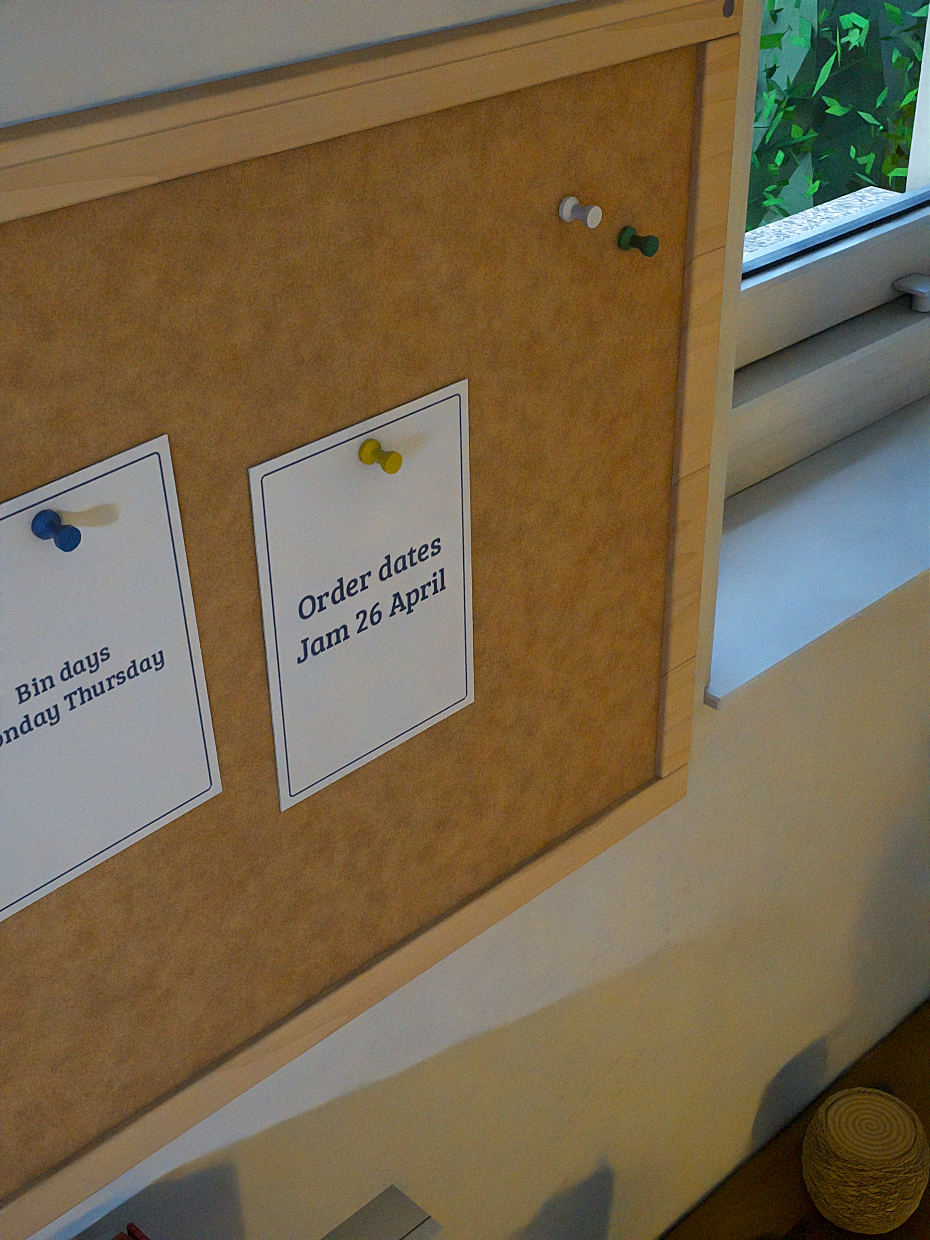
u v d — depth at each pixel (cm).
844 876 110.3
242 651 62.0
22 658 54.9
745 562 101.4
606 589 76.9
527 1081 91.1
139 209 52.0
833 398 113.5
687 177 70.3
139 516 56.2
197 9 52.8
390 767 70.5
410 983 80.0
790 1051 114.4
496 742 75.2
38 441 52.5
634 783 84.7
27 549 53.5
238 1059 69.6
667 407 75.1
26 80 49.6
